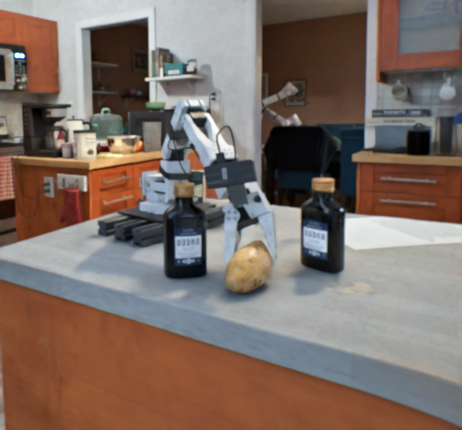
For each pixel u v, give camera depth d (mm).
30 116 2619
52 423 741
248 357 526
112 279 659
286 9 5504
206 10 3603
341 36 5905
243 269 594
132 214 921
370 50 2940
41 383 748
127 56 6081
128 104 6136
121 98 6006
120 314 622
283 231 907
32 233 2644
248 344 513
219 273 676
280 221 989
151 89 3955
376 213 2437
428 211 2295
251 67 3412
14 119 4578
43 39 4424
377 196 2421
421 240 824
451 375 412
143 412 625
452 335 481
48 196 2532
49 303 720
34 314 743
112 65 5457
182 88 3789
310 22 6114
